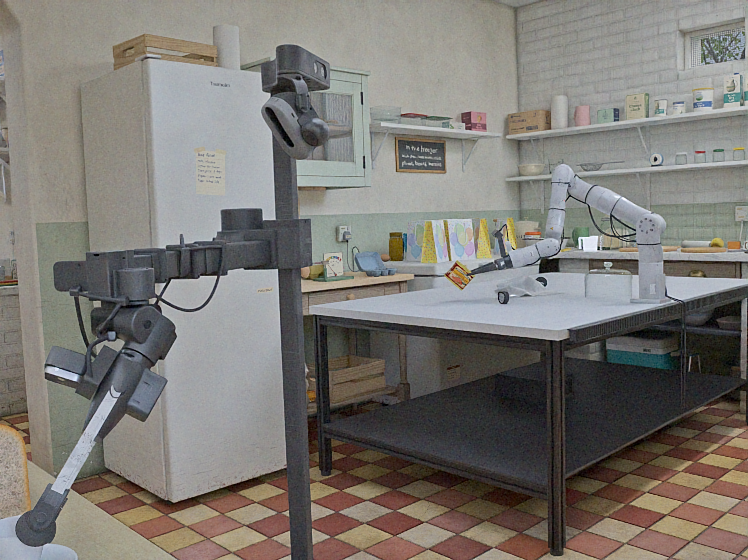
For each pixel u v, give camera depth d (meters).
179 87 2.721
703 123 4.358
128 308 0.880
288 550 2.433
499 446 2.728
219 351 2.883
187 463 2.801
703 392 3.409
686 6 4.373
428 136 4.667
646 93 4.494
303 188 3.976
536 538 2.465
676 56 4.445
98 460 3.244
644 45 4.584
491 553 2.360
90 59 3.155
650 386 3.567
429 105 4.664
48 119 3.042
